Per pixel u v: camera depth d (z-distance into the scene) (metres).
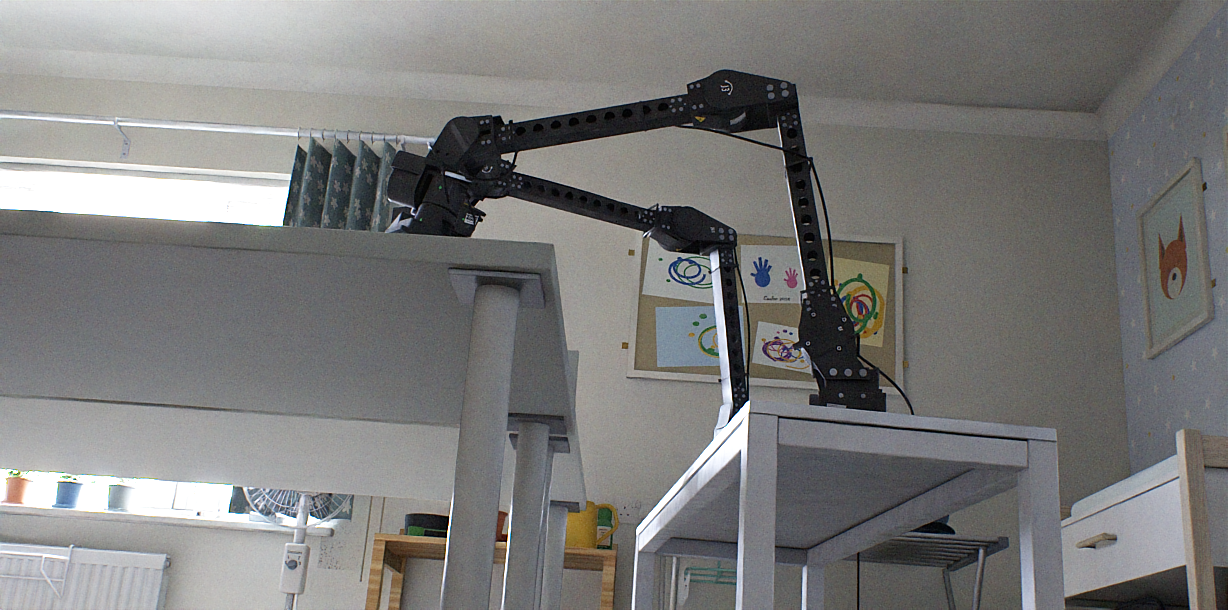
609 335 4.141
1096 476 3.981
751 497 1.356
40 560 3.809
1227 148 3.411
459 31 4.111
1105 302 4.175
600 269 4.219
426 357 1.329
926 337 4.136
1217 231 3.486
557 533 2.150
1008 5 3.743
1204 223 3.557
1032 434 1.413
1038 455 1.406
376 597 3.471
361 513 3.947
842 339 1.615
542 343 1.248
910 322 4.154
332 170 4.162
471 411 1.034
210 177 4.386
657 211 2.242
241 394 1.554
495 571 3.887
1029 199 4.300
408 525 3.759
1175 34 3.795
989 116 4.374
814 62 4.139
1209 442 2.374
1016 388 4.078
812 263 1.684
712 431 4.033
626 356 4.117
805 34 3.978
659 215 2.250
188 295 1.180
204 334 1.305
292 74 4.439
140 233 1.053
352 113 4.416
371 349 1.314
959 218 4.277
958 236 4.255
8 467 2.226
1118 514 2.662
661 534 2.094
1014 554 3.900
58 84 4.457
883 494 1.789
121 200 4.377
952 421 1.408
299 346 1.323
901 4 3.778
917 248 4.241
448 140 1.812
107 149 4.372
